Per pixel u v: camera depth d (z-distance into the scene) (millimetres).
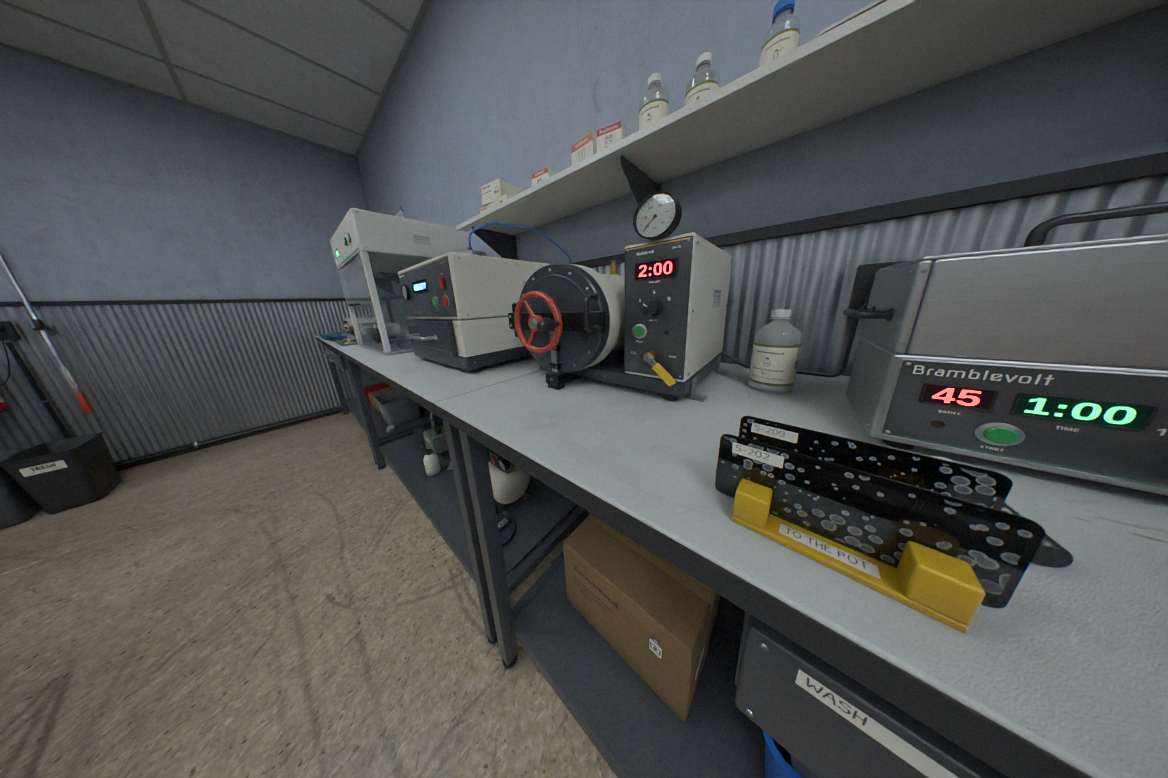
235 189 1983
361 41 1437
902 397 277
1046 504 212
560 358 547
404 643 773
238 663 746
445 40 1249
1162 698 112
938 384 259
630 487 253
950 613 137
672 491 245
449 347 706
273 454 1877
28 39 1351
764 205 621
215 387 2020
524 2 922
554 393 532
